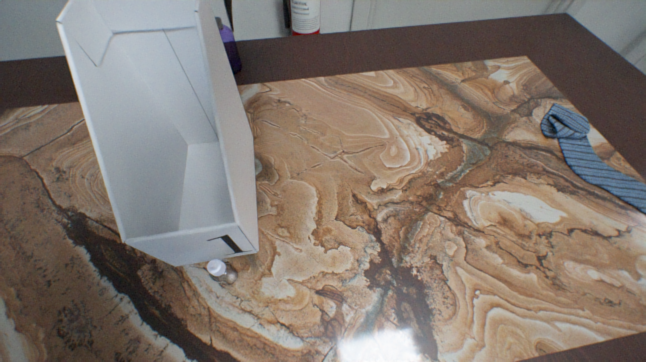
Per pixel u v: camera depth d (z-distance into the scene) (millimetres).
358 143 579
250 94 656
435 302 413
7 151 555
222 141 310
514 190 521
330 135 590
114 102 339
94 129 292
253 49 757
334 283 425
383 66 724
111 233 464
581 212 498
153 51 384
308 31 938
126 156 348
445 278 432
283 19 1022
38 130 586
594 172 541
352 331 390
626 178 533
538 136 596
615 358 378
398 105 643
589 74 717
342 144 577
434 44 782
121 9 330
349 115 623
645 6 1214
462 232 474
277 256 447
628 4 1191
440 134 596
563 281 432
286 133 591
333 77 695
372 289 421
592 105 653
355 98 654
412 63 732
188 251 383
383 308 407
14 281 421
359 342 383
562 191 522
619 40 1364
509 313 406
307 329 391
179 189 493
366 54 752
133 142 368
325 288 421
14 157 547
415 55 752
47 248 449
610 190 517
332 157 558
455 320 400
